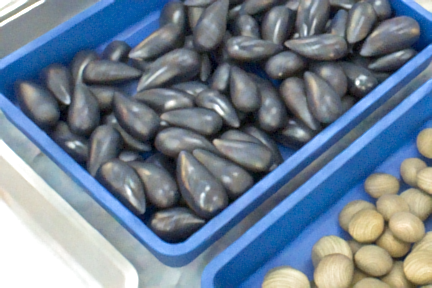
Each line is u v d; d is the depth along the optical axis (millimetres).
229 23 1097
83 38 1042
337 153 1008
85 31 1039
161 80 1007
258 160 925
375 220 918
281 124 982
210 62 1047
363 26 1051
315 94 974
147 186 901
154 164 925
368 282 874
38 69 1013
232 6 1097
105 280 870
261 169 927
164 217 888
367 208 941
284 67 1015
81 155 952
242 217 933
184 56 1016
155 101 989
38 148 976
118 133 955
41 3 1028
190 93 1004
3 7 1078
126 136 966
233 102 984
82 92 977
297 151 1001
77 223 868
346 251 903
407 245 924
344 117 977
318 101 969
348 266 877
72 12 1067
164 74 1007
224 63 1024
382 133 973
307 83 989
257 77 1031
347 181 961
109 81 1004
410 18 1062
